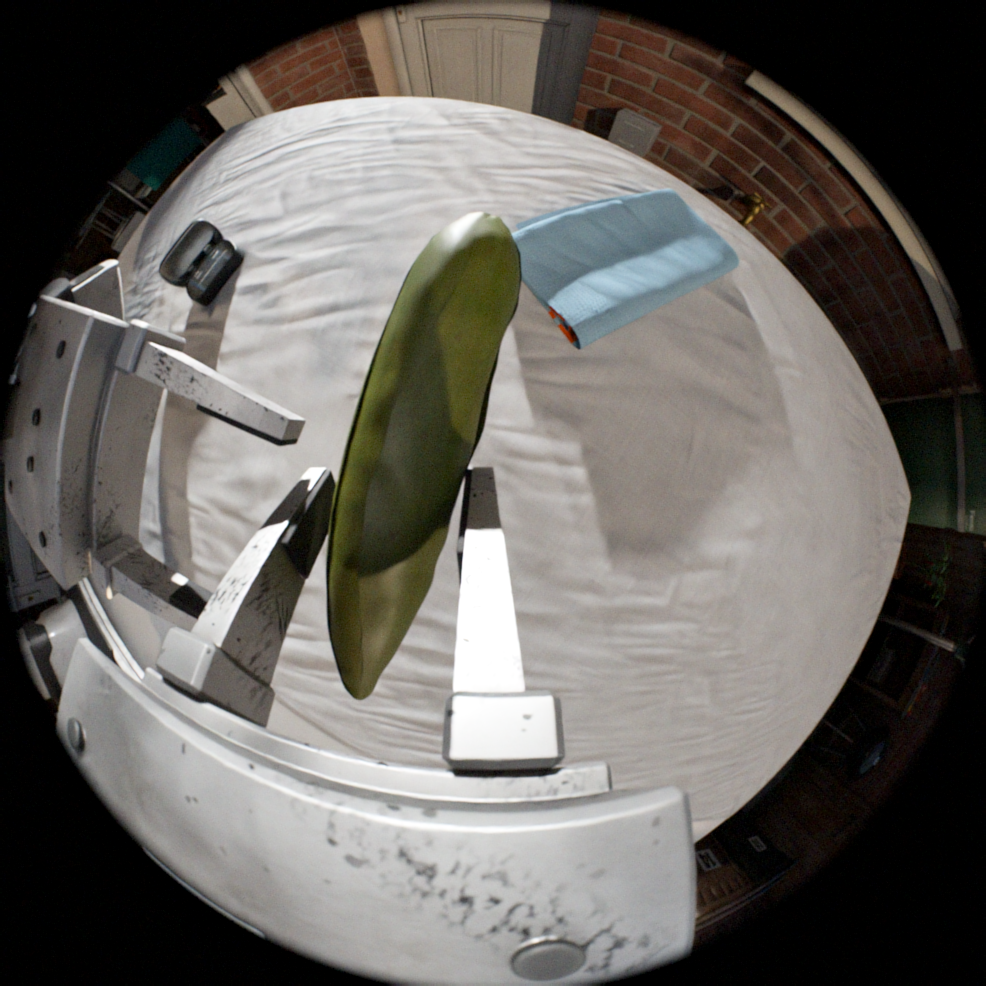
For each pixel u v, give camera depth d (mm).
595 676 182
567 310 157
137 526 81
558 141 158
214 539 173
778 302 169
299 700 181
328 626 90
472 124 155
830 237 286
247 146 142
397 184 160
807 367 173
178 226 149
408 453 73
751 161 279
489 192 162
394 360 70
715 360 172
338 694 181
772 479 177
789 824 693
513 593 178
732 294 169
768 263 166
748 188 371
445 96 536
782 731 195
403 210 162
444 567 177
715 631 183
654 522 177
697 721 188
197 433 169
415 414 71
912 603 753
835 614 187
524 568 177
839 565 184
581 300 156
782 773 1219
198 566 174
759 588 182
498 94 491
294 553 71
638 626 181
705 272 153
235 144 138
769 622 184
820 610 186
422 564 84
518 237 152
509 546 176
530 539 176
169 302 159
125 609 177
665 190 147
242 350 166
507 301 76
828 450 177
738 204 447
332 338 168
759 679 187
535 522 176
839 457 177
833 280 392
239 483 172
